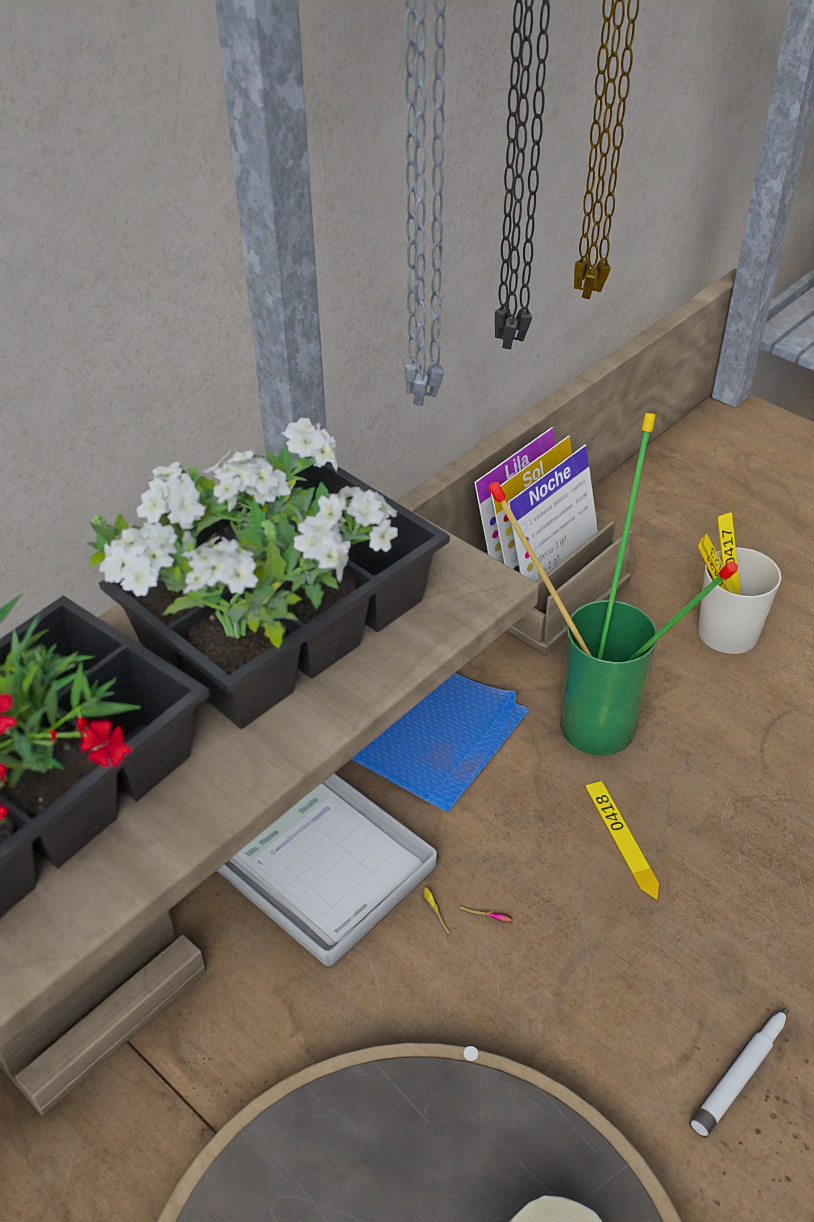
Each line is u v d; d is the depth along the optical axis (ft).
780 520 4.539
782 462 4.798
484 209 4.217
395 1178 2.679
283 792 2.375
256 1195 2.655
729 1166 2.834
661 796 3.614
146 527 2.381
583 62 4.245
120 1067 3.021
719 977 3.185
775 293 6.505
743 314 4.799
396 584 2.619
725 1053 3.034
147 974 3.085
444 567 2.845
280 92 2.429
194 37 2.996
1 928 2.157
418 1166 2.697
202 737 2.474
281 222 2.601
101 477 3.458
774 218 4.487
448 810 3.574
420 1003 3.139
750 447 4.872
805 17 4.025
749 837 3.505
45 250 2.964
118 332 3.255
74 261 3.042
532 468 3.971
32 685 2.140
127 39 2.859
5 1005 2.050
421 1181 2.674
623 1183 2.667
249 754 2.441
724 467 4.778
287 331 2.778
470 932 3.288
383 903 3.274
